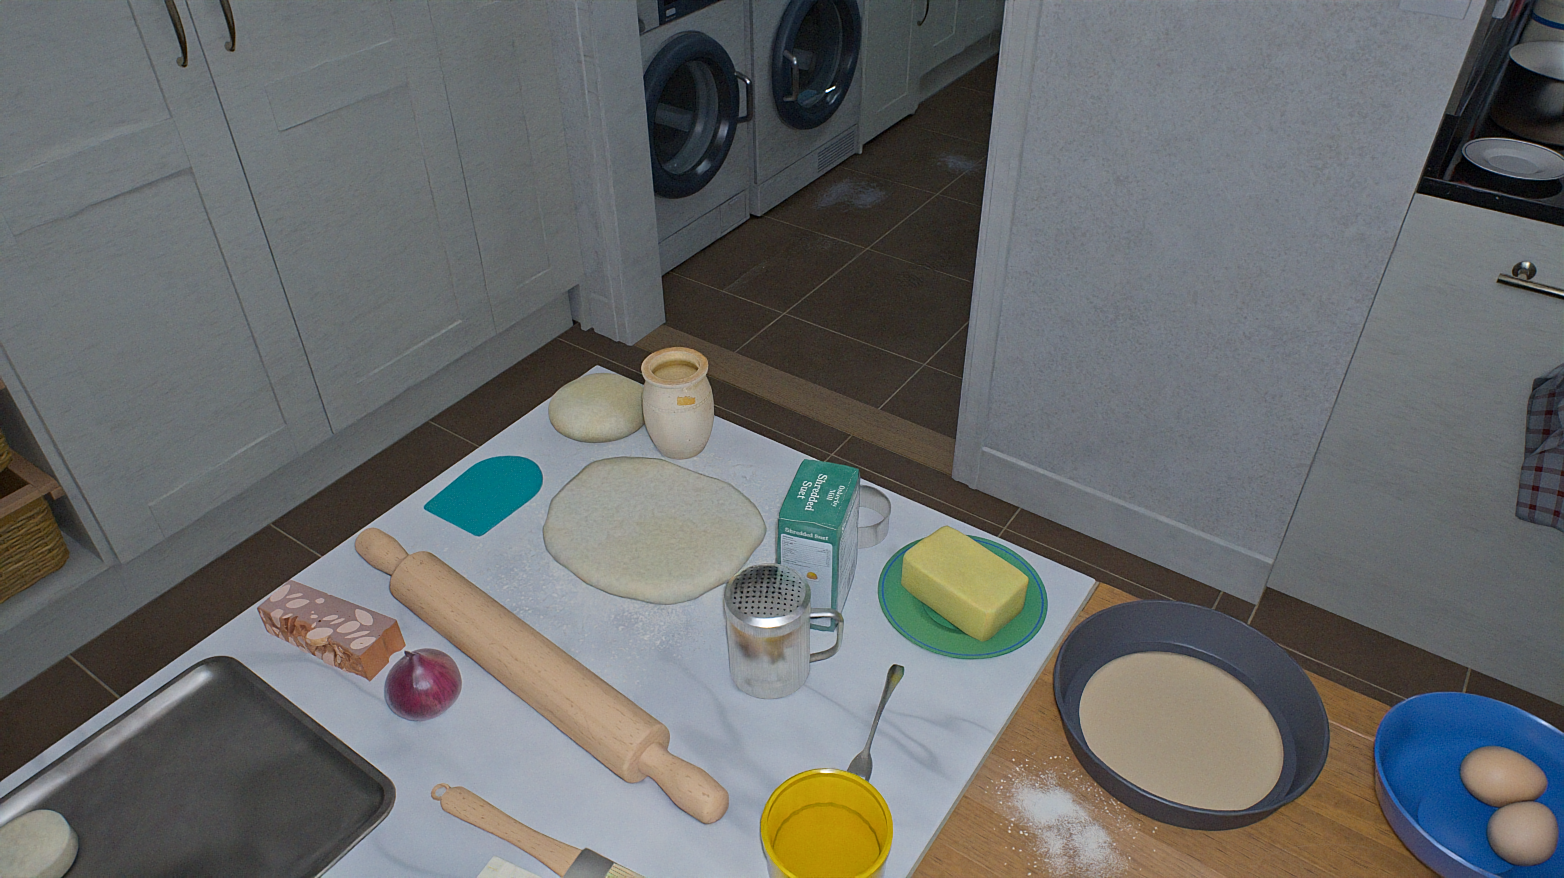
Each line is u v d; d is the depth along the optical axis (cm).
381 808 80.8
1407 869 77.9
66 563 208.9
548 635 95.6
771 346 295.1
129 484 205.5
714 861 78.8
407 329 249.3
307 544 236.5
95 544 206.2
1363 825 80.6
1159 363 206.0
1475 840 78.9
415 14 221.2
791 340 297.3
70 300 185.7
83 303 187.6
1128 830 80.5
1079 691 89.9
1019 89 191.5
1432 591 203.6
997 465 241.0
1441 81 155.8
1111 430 220.3
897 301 312.7
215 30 189.2
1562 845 76.9
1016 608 94.5
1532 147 172.3
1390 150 164.2
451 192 245.0
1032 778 84.0
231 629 96.5
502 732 87.7
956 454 246.9
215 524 230.1
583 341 297.8
